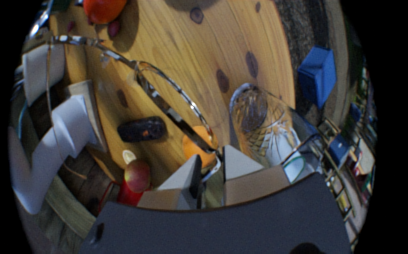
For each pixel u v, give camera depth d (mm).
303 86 788
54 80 104
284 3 411
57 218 90
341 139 474
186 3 107
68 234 106
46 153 69
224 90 175
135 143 248
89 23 84
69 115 135
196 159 68
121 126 213
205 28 128
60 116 111
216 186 309
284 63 131
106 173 346
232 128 210
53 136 94
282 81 148
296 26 495
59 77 123
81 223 159
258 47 130
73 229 122
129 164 229
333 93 633
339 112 707
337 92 571
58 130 110
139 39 136
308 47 549
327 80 427
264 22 105
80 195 213
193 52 148
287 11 449
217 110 194
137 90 182
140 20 119
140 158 273
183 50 147
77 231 133
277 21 96
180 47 145
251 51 136
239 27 120
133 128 198
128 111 205
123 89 181
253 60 142
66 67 131
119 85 176
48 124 128
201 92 180
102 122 223
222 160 58
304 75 663
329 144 685
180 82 174
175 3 107
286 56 123
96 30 110
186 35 135
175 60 156
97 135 224
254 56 139
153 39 138
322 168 799
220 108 192
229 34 128
